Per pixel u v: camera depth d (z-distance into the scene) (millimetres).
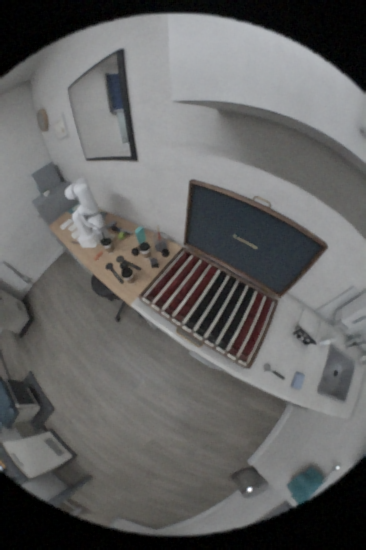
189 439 808
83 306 1544
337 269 378
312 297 561
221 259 709
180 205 722
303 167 263
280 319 598
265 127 243
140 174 696
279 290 593
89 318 1469
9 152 547
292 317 595
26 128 518
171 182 636
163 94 279
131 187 820
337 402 271
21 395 627
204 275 706
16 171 785
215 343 538
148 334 1387
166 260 897
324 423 314
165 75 198
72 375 1118
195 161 485
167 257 909
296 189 332
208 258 797
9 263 1234
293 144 231
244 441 723
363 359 317
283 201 396
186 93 143
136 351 1298
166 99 297
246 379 478
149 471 555
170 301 639
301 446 300
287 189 355
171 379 1154
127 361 1243
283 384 434
